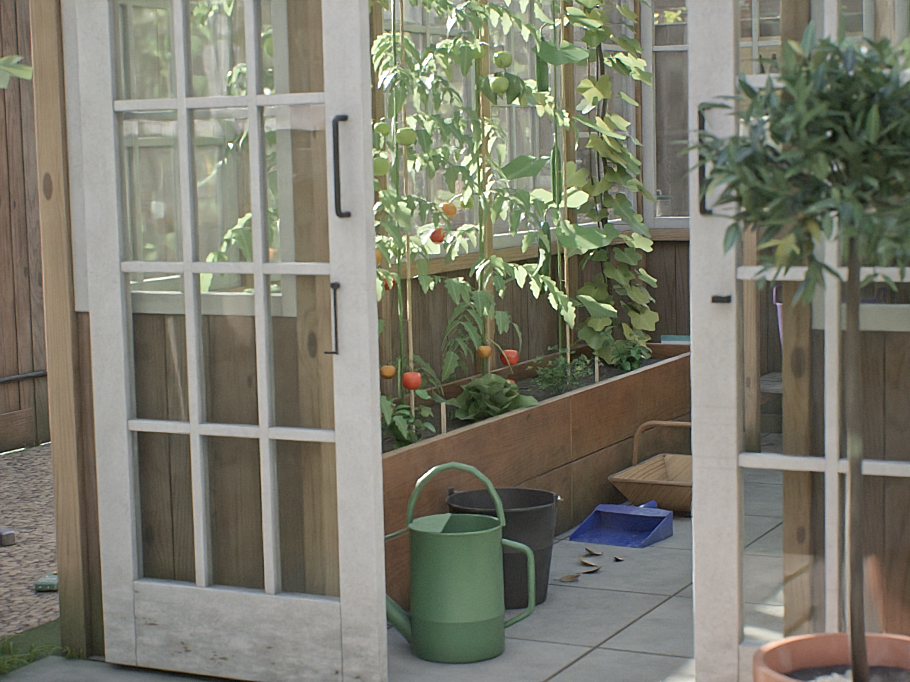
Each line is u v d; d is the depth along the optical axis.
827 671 2.996
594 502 5.516
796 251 2.676
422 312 5.637
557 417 5.248
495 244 6.029
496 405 5.130
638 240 6.488
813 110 2.654
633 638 4.172
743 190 2.736
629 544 5.132
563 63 5.623
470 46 5.369
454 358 5.149
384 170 4.743
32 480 6.416
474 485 4.773
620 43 6.237
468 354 5.936
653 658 4.010
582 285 6.768
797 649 3.023
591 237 5.788
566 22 6.281
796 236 2.741
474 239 5.531
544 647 4.115
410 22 9.837
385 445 4.816
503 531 4.405
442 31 5.660
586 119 5.773
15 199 7.031
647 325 6.383
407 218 4.469
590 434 5.473
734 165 2.737
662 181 12.312
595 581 4.722
